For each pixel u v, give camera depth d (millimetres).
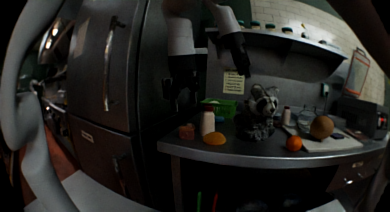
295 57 796
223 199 803
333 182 264
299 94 837
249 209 670
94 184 285
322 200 505
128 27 319
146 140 467
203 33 972
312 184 748
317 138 356
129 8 308
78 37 425
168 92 337
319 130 336
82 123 486
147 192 463
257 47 877
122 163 421
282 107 882
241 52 349
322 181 320
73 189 216
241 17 860
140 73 400
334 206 148
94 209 190
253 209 661
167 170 651
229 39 369
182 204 502
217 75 1002
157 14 411
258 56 888
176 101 369
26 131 57
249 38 741
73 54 455
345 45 557
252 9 816
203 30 967
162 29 471
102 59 370
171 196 708
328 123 311
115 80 360
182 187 489
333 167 282
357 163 208
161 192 582
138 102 410
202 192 602
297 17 704
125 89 352
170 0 257
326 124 315
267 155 331
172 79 346
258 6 793
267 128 437
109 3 332
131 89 371
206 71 1022
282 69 850
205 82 1039
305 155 298
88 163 557
